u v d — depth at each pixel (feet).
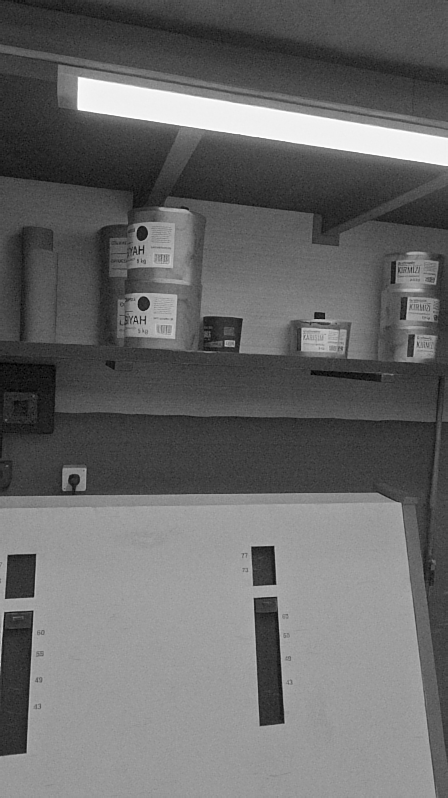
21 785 4.452
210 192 5.764
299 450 6.578
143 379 6.078
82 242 5.819
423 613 5.624
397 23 2.770
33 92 3.716
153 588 5.083
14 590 4.893
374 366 5.062
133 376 6.050
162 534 5.228
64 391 5.890
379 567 5.660
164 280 4.603
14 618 4.702
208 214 6.110
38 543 4.949
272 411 6.461
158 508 5.282
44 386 5.603
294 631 5.287
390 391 6.804
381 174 4.962
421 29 2.809
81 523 5.080
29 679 4.743
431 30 2.813
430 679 5.463
